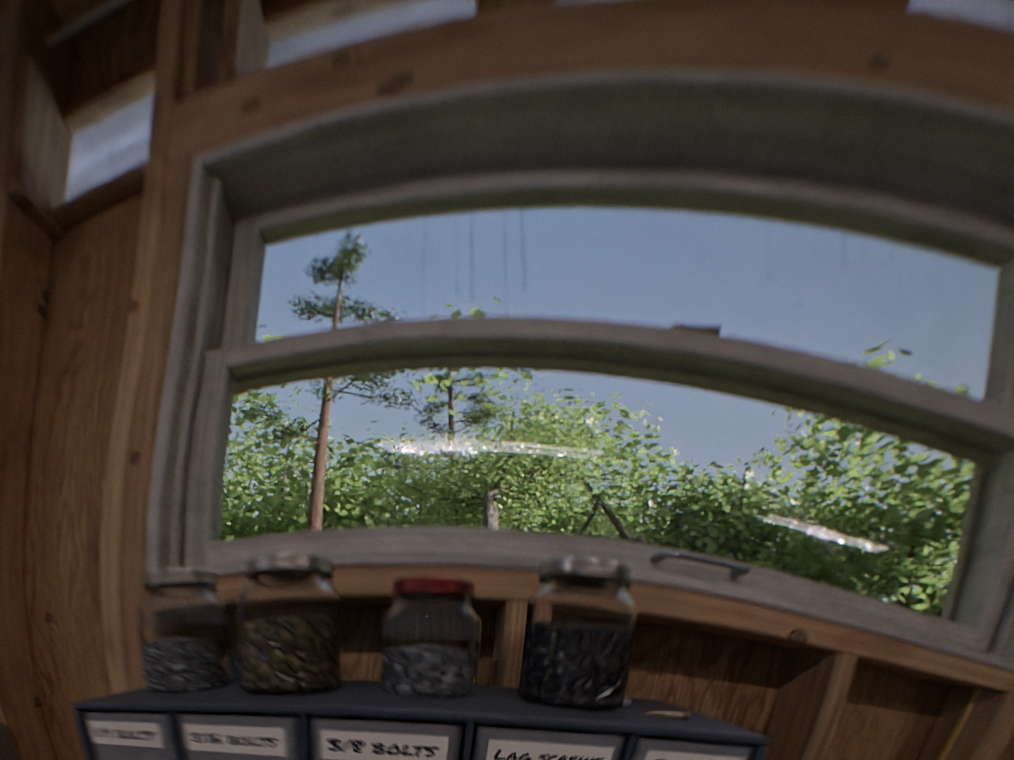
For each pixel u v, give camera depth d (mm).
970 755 258
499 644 369
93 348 258
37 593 477
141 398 249
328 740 231
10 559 425
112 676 424
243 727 237
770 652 355
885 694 327
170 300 176
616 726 198
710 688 394
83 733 264
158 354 217
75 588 465
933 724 318
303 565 229
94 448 351
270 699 246
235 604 379
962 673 220
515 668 350
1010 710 212
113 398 307
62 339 247
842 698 284
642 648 393
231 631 465
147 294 170
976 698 245
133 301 175
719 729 197
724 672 382
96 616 482
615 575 196
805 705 324
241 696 261
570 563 201
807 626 264
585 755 209
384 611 427
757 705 388
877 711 341
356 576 334
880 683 324
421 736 221
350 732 227
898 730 341
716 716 408
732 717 403
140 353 216
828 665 283
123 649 406
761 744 184
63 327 235
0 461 319
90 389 298
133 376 233
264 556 224
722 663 377
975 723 251
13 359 232
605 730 201
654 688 410
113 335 247
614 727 199
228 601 363
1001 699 215
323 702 234
